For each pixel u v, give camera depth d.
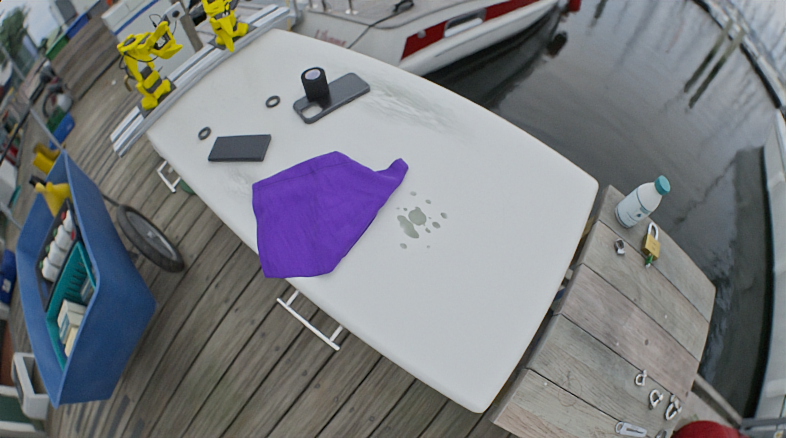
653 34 4.075
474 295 0.490
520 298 0.486
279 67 0.701
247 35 0.736
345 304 0.487
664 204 2.392
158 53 0.370
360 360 1.007
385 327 0.474
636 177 2.501
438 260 0.512
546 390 0.426
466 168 0.575
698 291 0.467
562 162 0.584
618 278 0.492
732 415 0.640
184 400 0.913
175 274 1.111
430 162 0.580
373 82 0.664
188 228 1.189
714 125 3.034
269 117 0.632
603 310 0.471
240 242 1.164
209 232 1.181
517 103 2.788
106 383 0.588
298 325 1.049
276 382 0.970
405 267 0.508
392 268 0.508
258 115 0.637
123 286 0.610
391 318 0.479
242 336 1.028
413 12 1.737
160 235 1.089
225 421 0.897
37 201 0.616
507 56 3.092
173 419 0.872
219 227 1.191
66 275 0.579
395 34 1.734
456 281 0.499
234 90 0.678
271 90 0.667
